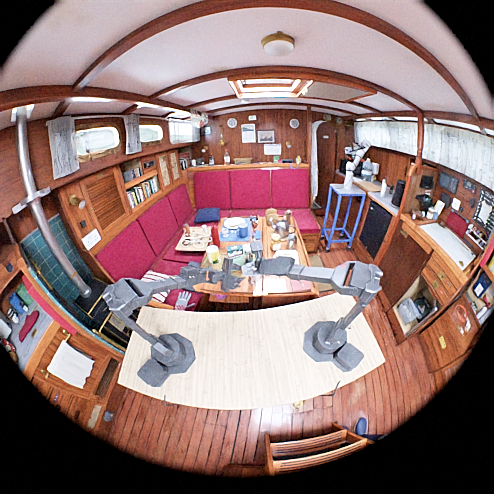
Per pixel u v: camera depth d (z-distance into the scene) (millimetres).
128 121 917
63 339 229
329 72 624
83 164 627
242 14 240
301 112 2109
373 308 982
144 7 116
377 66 372
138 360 349
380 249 1229
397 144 1123
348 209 1902
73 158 510
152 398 399
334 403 304
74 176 568
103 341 350
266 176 2229
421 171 743
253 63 645
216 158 2608
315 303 623
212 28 306
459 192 404
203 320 598
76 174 582
